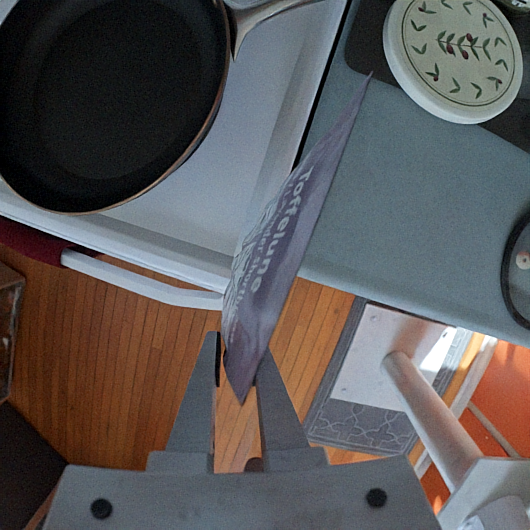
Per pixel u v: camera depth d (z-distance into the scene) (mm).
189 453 104
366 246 399
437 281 405
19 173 277
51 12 257
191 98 291
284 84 305
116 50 281
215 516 72
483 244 394
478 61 324
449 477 656
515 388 1020
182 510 73
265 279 136
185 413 127
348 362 1308
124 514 69
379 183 384
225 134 316
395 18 319
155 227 334
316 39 288
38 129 297
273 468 101
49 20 262
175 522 69
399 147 376
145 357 1344
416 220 391
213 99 278
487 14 310
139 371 1358
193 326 1312
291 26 293
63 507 66
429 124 369
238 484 82
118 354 1346
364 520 72
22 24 245
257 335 115
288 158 310
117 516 68
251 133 315
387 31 327
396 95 364
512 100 333
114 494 74
